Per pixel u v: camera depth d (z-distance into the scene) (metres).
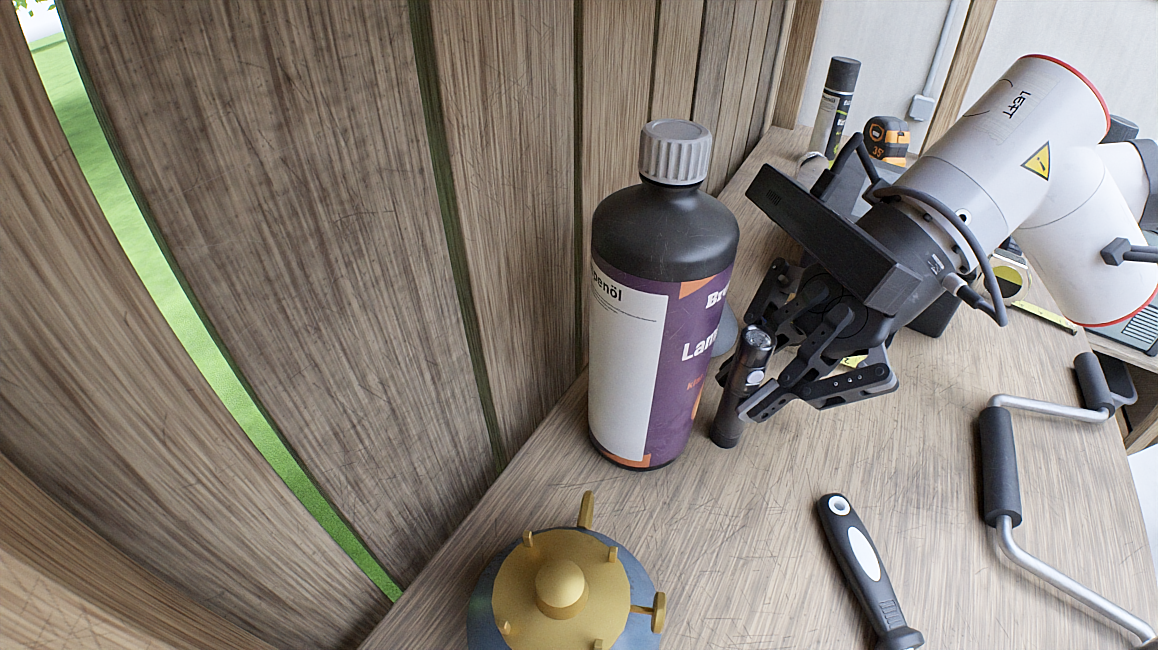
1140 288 0.244
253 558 0.187
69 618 0.065
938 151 0.275
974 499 0.323
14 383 0.093
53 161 0.092
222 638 0.131
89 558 0.087
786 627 0.261
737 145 0.846
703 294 0.244
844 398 0.287
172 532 0.148
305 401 0.195
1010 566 0.277
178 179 0.125
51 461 0.105
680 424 0.318
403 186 0.210
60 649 0.063
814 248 0.253
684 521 0.321
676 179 0.226
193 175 0.128
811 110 1.623
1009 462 0.318
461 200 0.249
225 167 0.137
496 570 0.244
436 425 0.293
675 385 0.285
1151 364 0.948
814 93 1.586
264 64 0.137
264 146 0.147
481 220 0.270
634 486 0.343
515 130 0.270
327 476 0.219
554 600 0.187
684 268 0.230
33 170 0.088
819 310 0.317
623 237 0.236
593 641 0.188
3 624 0.052
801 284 0.337
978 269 0.540
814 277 0.332
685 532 0.314
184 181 0.126
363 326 0.215
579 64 0.311
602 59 0.328
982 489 0.329
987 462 0.331
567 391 0.414
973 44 0.716
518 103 0.263
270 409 0.180
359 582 0.265
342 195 0.182
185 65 0.115
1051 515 0.304
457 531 0.310
